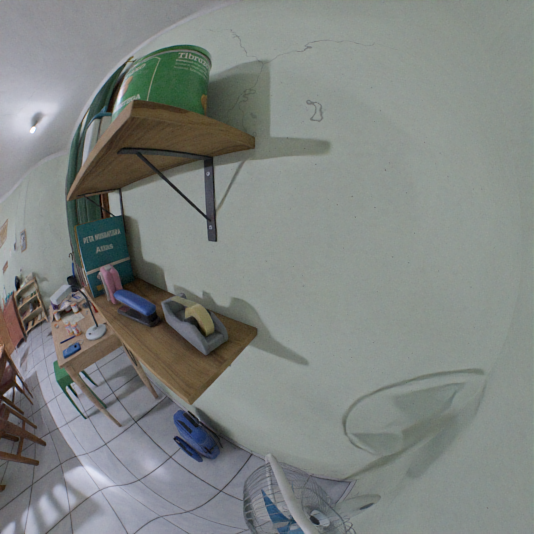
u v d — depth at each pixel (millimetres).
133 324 363
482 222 120
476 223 128
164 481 493
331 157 210
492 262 119
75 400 792
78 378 595
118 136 123
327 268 266
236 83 221
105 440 605
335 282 266
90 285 439
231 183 297
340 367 309
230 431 772
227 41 173
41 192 1263
